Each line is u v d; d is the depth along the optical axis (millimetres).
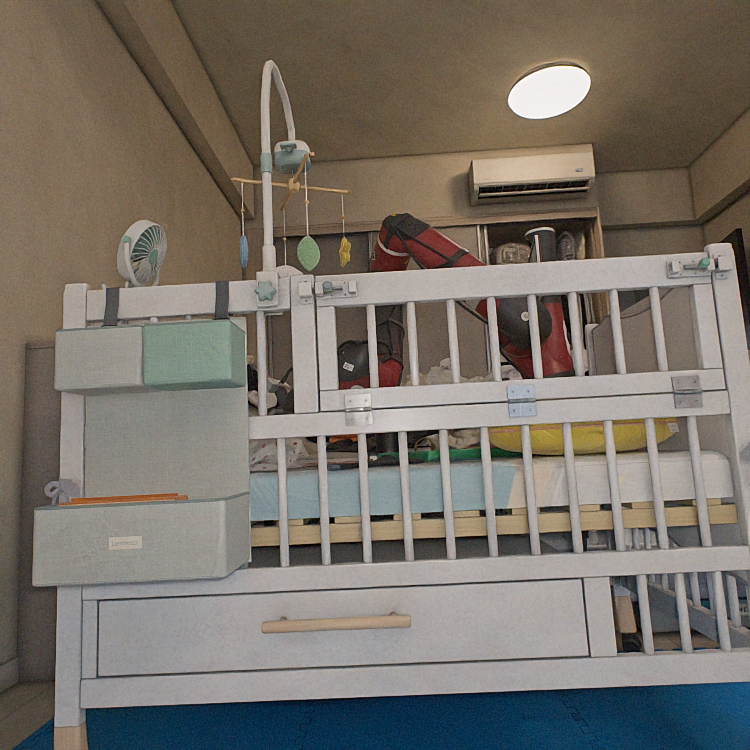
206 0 2955
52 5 2036
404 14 3121
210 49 3309
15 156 1780
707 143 4675
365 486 1018
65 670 990
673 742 1115
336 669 976
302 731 1239
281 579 998
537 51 3471
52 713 1422
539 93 3701
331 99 3834
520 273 1055
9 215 1735
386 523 1028
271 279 1054
